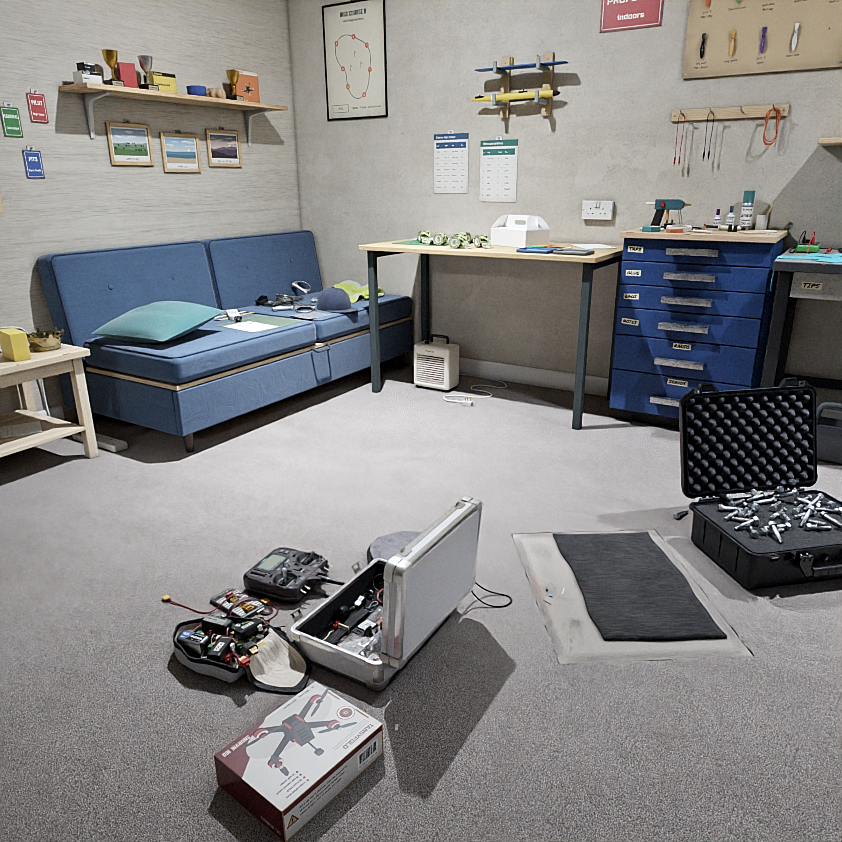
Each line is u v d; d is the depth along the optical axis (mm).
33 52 2803
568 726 1408
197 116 3520
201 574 1964
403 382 3814
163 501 2415
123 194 3245
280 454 2822
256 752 1257
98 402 2983
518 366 3763
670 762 1320
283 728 1312
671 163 3077
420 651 1636
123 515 2315
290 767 1225
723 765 1312
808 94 2741
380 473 2632
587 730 1398
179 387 2680
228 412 2918
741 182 2953
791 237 2912
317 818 1209
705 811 1217
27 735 1396
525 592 1867
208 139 3585
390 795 1254
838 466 2664
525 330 3689
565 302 3525
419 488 2501
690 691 1502
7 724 1425
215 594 1868
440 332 3978
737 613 1770
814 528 1927
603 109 3164
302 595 1828
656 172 3121
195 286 3497
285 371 3176
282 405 3439
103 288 3080
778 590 1867
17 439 2613
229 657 1562
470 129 3531
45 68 2853
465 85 3479
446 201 3719
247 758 1244
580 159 3282
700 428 2104
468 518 1610
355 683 1534
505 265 3643
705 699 1479
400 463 2723
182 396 2698
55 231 3003
